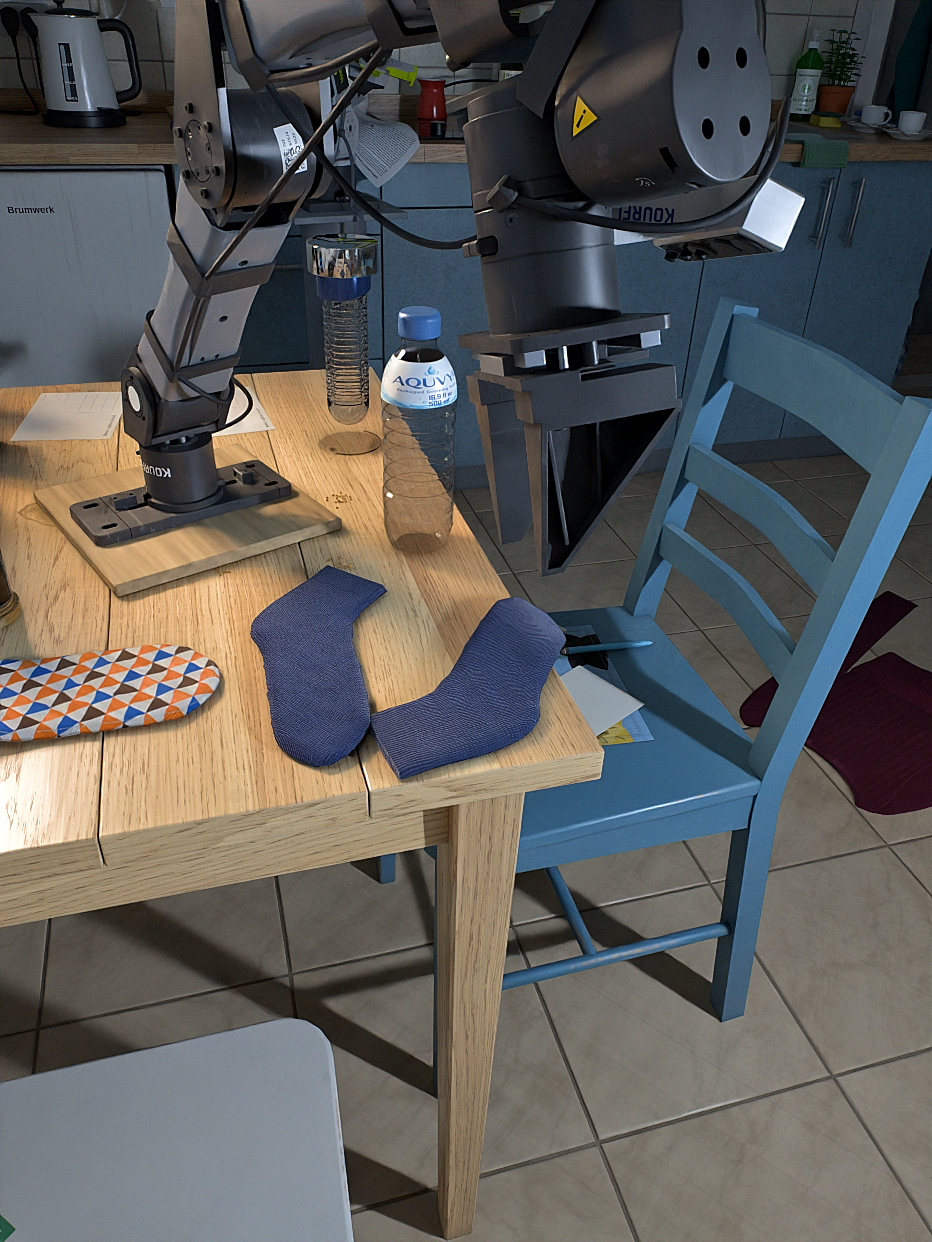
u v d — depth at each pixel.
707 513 2.610
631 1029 1.282
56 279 2.021
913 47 4.184
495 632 0.721
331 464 0.993
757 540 2.486
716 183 0.352
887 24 2.804
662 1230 1.072
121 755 0.605
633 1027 1.284
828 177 2.410
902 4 4.338
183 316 0.679
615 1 0.339
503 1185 1.107
